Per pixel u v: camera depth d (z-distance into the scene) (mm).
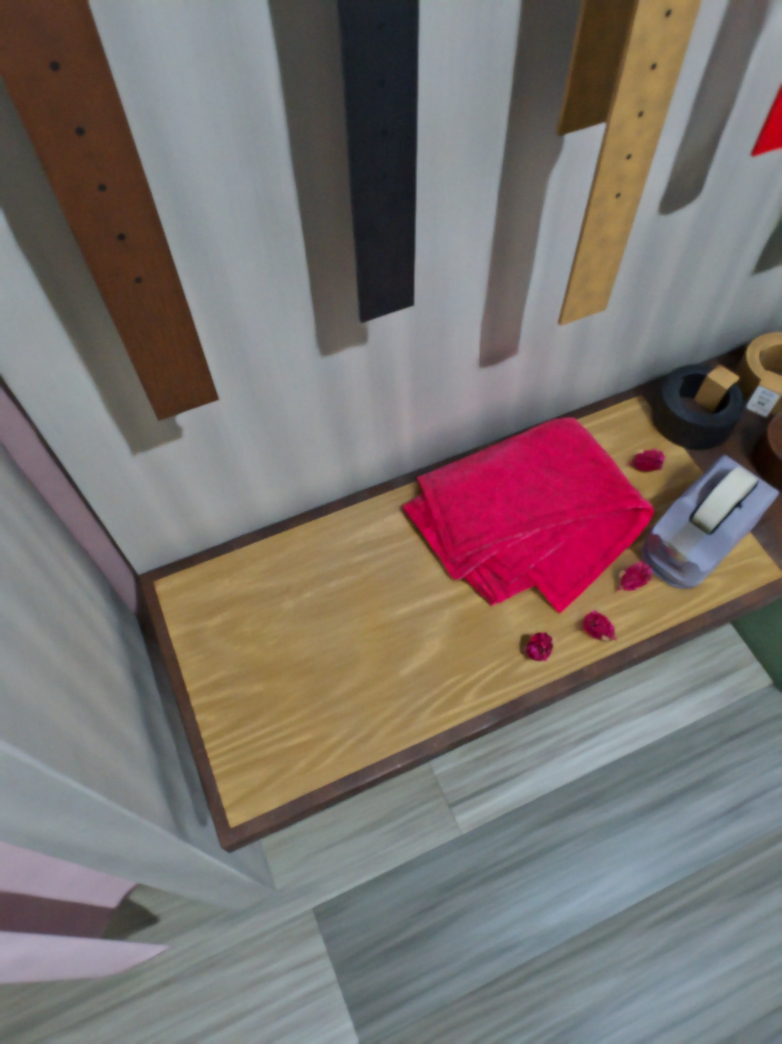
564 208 557
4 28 260
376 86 360
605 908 1054
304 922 1050
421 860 1088
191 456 606
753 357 783
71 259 427
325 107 417
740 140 576
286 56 387
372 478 745
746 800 1123
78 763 431
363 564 711
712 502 656
